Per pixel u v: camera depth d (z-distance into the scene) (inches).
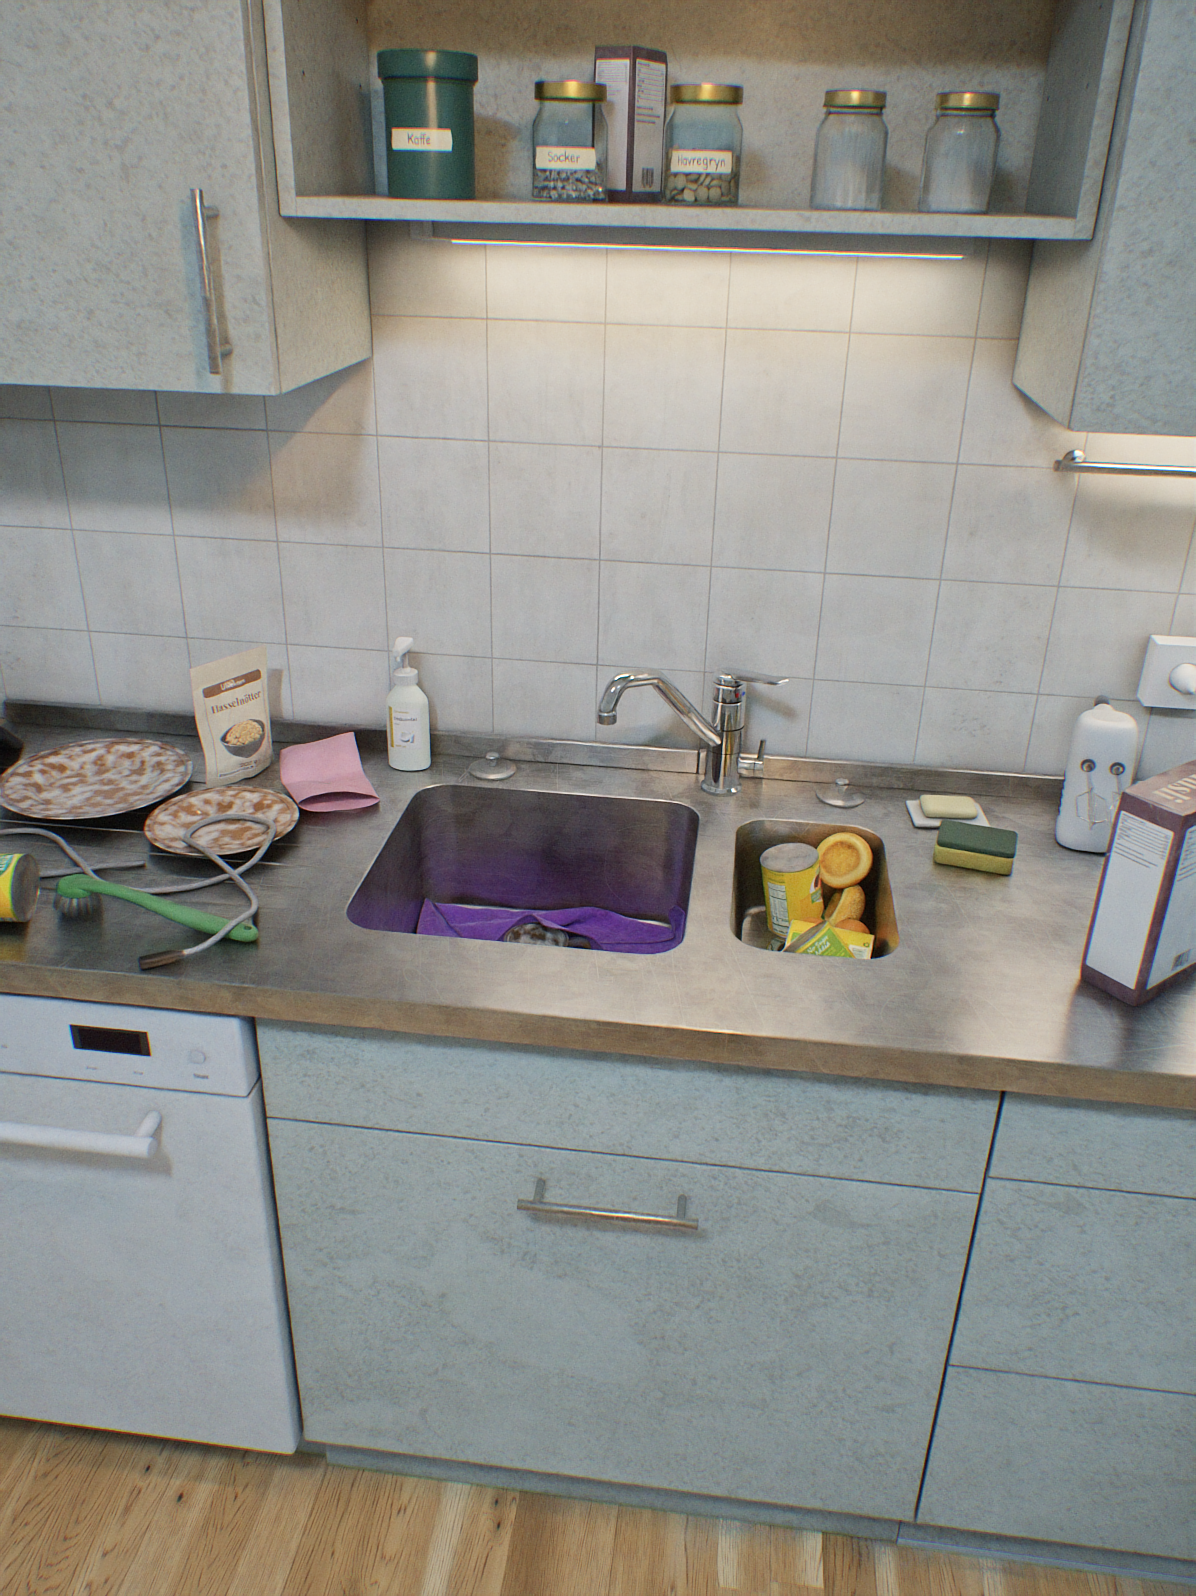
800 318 59.93
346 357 59.38
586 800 67.86
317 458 65.90
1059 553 63.15
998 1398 57.89
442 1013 50.49
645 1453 62.65
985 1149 51.83
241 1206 57.54
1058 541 62.90
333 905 56.87
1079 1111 50.42
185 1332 61.81
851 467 62.62
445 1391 62.55
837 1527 67.08
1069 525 62.49
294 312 52.43
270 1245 58.82
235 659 66.18
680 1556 66.16
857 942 59.13
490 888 70.64
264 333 50.12
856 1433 60.10
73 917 55.46
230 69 46.14
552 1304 58.94
